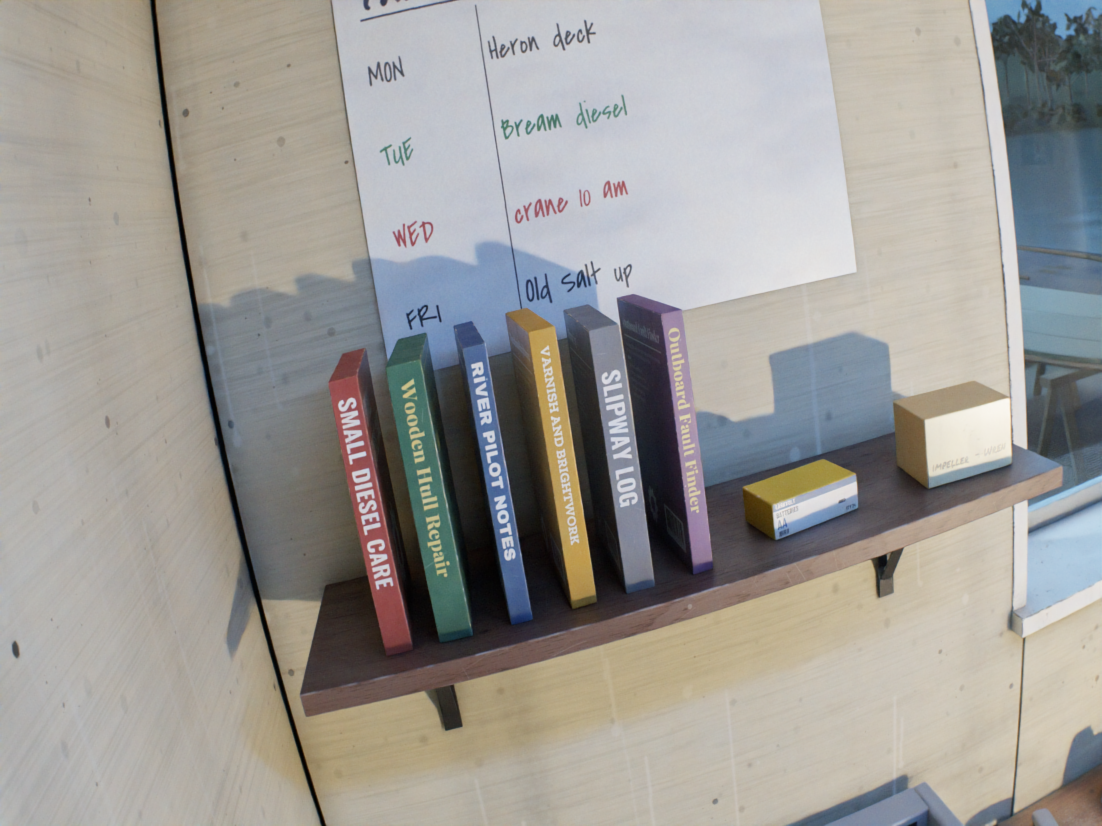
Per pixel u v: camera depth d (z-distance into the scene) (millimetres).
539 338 800
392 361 805
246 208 948
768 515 898
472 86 965
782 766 1186
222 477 972
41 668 453
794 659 1158
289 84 933
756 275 1056
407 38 944
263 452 997
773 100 1024
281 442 999
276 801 906
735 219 1041
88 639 532
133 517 667
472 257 998
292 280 971
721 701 1149
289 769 995
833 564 846
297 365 988
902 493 928
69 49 624
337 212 967
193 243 943
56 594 496
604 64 985
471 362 794
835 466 945
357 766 1081
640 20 983
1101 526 1365
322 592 1036
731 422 1085
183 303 916
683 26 992
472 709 1092
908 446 961
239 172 940
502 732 1104
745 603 1130
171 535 756
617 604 840
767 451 1099
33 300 526
